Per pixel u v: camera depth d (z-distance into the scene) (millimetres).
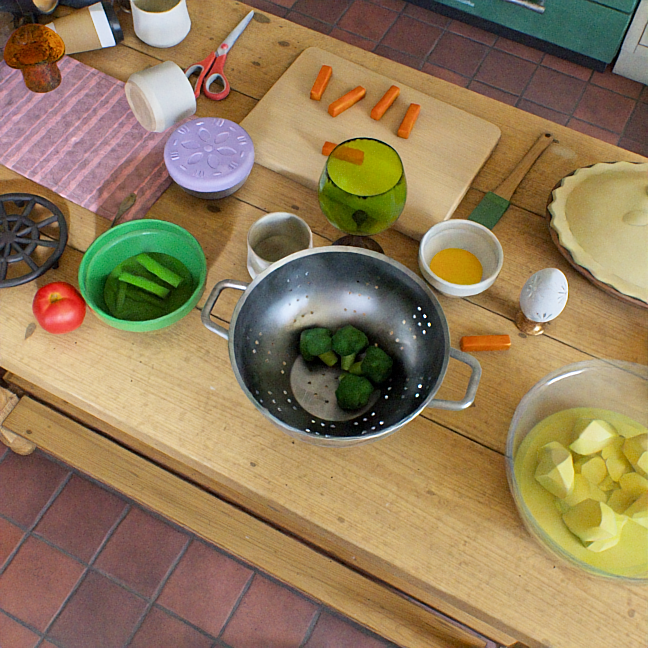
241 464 934
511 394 986
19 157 1144
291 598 1730
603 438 885
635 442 878
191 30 1286
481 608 862
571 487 859
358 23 2617
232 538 1566
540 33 2443
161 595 1727
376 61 1262
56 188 1119
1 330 1012
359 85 1184
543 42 2541
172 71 1121
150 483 1615
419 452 946
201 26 1291
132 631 1690
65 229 1066
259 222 1025
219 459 936
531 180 1152
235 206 1116
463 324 1033
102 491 1835
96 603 1716
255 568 1760
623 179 1055
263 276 916
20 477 1847
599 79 2518
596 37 2364
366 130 1161
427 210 1093
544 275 942
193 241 982
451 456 945
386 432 823
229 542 1562
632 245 998
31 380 1011
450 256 1056
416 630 1491
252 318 934
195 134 1088
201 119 1102
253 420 961
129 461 1637
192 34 1281
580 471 889
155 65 1246
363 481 927
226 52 1253
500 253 1012
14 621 1694
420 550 890
